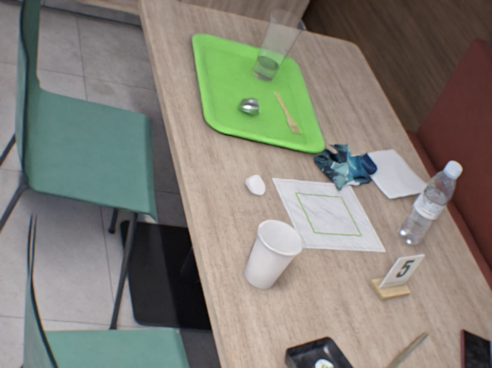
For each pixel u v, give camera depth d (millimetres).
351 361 1535
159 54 2084
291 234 1584
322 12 3874
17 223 2514
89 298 2403
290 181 1885
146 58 3485
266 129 2004
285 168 1919
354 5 3607
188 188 1733
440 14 3017
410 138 2867
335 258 1743
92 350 1695
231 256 1627
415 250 1872
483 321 1772
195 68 2099
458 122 2717
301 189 1879
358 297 1678
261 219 1747
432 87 3008
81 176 2084
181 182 1756
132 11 3514
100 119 2284
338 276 1703
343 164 1957
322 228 1802
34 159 2059
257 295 1573
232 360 1429
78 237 2568
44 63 3185
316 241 1760
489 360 1668
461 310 1772
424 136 2881
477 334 1732
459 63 2752
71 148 2156
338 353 1509
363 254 1789
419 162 2171
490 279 2421
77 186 2046
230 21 2362
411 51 3161
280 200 1821
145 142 2289
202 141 1876
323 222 1819
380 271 1767
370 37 3451
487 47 2667
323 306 1619
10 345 2177
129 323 2391
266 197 1810
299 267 1679
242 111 2023
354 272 1732
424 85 3056
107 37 3495
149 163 2245
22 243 2462
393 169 2075
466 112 2685
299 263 1688
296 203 1833
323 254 1738
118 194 2081
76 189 2035
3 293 2296
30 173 2002
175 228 2743
